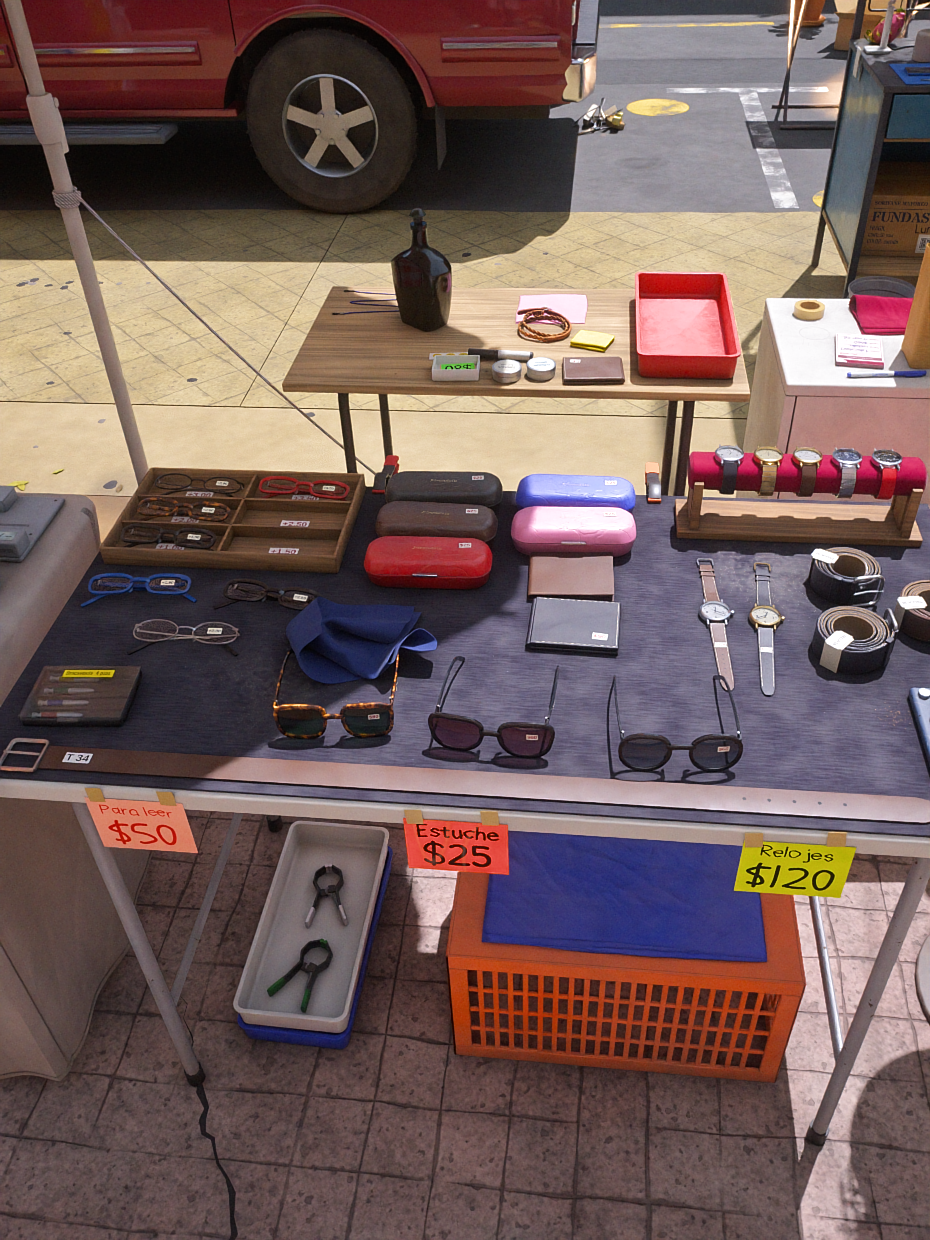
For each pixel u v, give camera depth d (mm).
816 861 1073
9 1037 1540
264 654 1277
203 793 1117
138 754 1152
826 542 1406
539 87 4215
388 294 2236
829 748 1129
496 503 1462
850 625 1252
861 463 1365
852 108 3520
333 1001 1692
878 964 1253
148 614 1343
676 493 2051
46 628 1438
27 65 1753
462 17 4059
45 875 1523
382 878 1932
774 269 4022
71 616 1346
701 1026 1542
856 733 1144
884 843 1045
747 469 1370
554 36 4067
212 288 4068
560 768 1120
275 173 4548
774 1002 1634
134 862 1844
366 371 1969
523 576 1377
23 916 1453
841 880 1088
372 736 1163
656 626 1291
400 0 4044
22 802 1439
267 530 1447
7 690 1342
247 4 4111
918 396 1895
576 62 4152
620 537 1373
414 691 1218
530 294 2213
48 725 1192
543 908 1539
